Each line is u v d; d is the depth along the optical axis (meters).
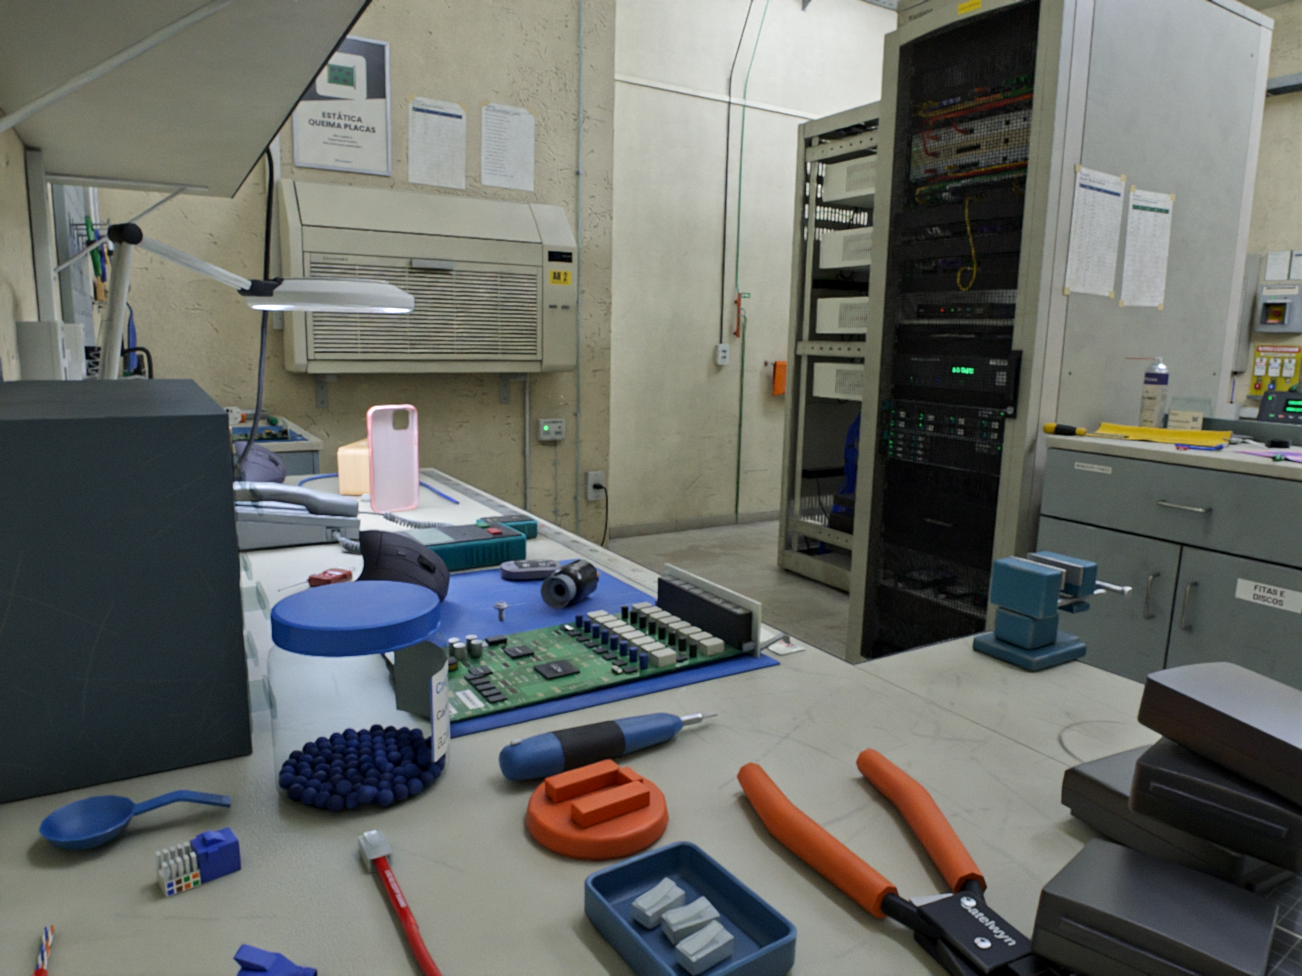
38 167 0.979
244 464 1.349
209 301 2.730
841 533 3.868
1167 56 2.147
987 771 0.503
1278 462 1.657
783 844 0.421
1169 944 0.289
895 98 2.361
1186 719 0.398
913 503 2.513
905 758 0.517
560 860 0.409
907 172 2.437
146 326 2.650
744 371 5.144
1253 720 0.375
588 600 0.812
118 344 0.832
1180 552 1.798
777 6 4.841
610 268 3.451
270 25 0.581
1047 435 2.137
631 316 4.685
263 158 2.741
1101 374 2.214
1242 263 2.506
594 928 0.361
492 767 0.496
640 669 0.631
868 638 2.605
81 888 0.376
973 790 0.481
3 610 0.426
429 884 0.388
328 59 0.651
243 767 0.488
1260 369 5.483
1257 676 0.429
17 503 0.422
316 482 1.428
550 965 0.339
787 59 4.935
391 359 2.851
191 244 2.677
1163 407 2.165
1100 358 2.200
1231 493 1.698
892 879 0.399
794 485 4.245
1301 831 0.347
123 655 0.459
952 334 2.228
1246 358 5.557
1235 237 2.459
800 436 4.068
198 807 0.445
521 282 3.057
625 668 0.628
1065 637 0.704
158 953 0.338
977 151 2.229
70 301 1.308
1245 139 2.405
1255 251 5.480
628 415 4.778
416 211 2.857
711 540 4.860
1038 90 1.987
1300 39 5.150
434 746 0.464
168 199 1.218
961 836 0.435
